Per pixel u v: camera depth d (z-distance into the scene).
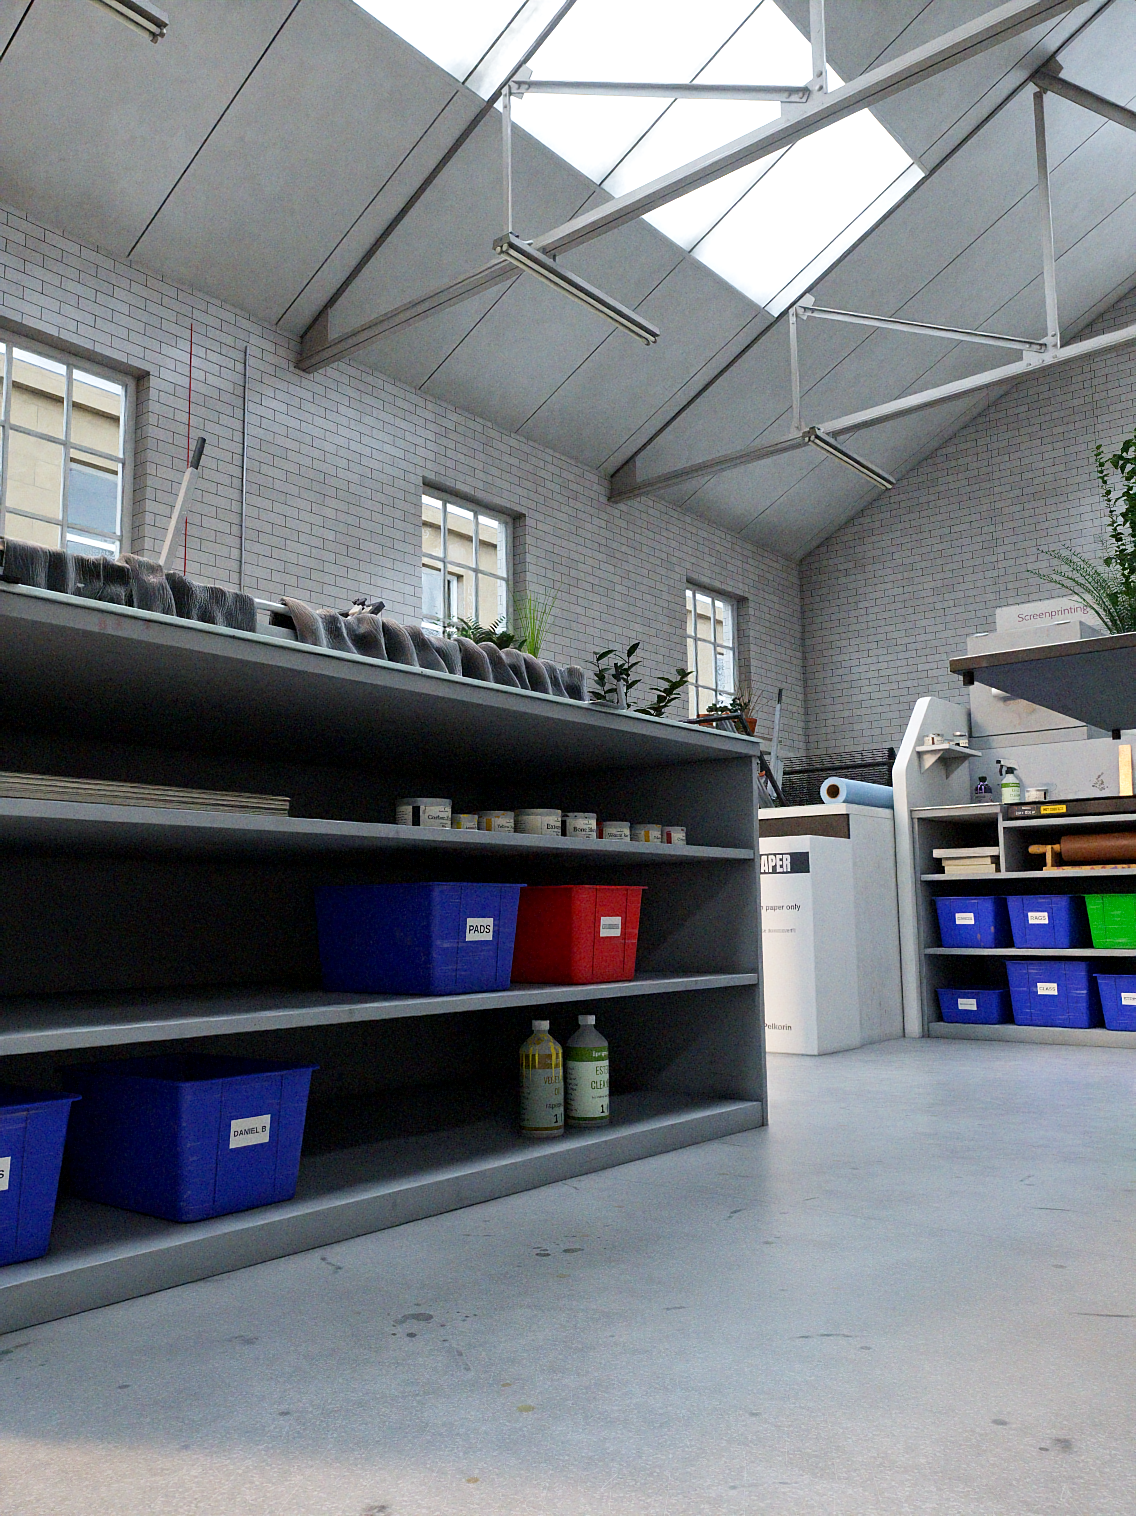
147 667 1.849
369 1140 2.397
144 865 2.633
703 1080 2.941
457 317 9.639
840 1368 1.316
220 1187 1.791
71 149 7.350
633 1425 1.175
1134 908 4.459
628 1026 3.092
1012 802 5.084
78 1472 1.091
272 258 8.528
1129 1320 1.463
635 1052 3.071
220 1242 1.698
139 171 7.628
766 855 4.442
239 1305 1.556
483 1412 1.210
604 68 8.296
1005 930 4.863
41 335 7.643
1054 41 9.644
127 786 1.707
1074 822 4.561
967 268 11.599
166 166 7.668
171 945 2.666
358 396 9.607
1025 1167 2.345
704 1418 1.189
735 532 13.999
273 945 2.875
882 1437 1.143
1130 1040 4.371
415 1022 3.203
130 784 1.709
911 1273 1.661
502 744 2.707
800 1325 1.455
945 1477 1.061
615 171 9.055
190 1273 1.658
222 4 6.988
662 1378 1.293
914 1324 1.455
